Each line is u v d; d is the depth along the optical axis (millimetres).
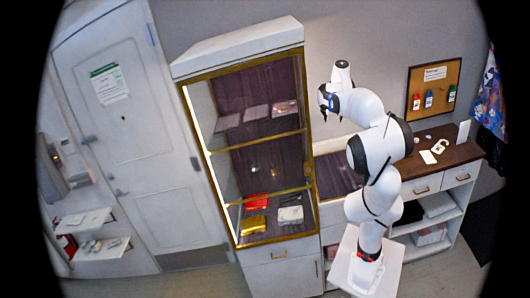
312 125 1616
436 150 1442
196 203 1905
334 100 837
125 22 1250
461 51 1386
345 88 965
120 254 1899
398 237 1962
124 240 2026
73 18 1197
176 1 1226
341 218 1392
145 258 2239
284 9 1274
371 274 962
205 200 1894
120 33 1276
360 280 978
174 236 2085
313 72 1445
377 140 629
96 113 1500
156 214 1953
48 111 1461
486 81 1345
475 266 1603
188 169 1746
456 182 1399
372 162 638
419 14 1287
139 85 1431
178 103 1492
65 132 1554
